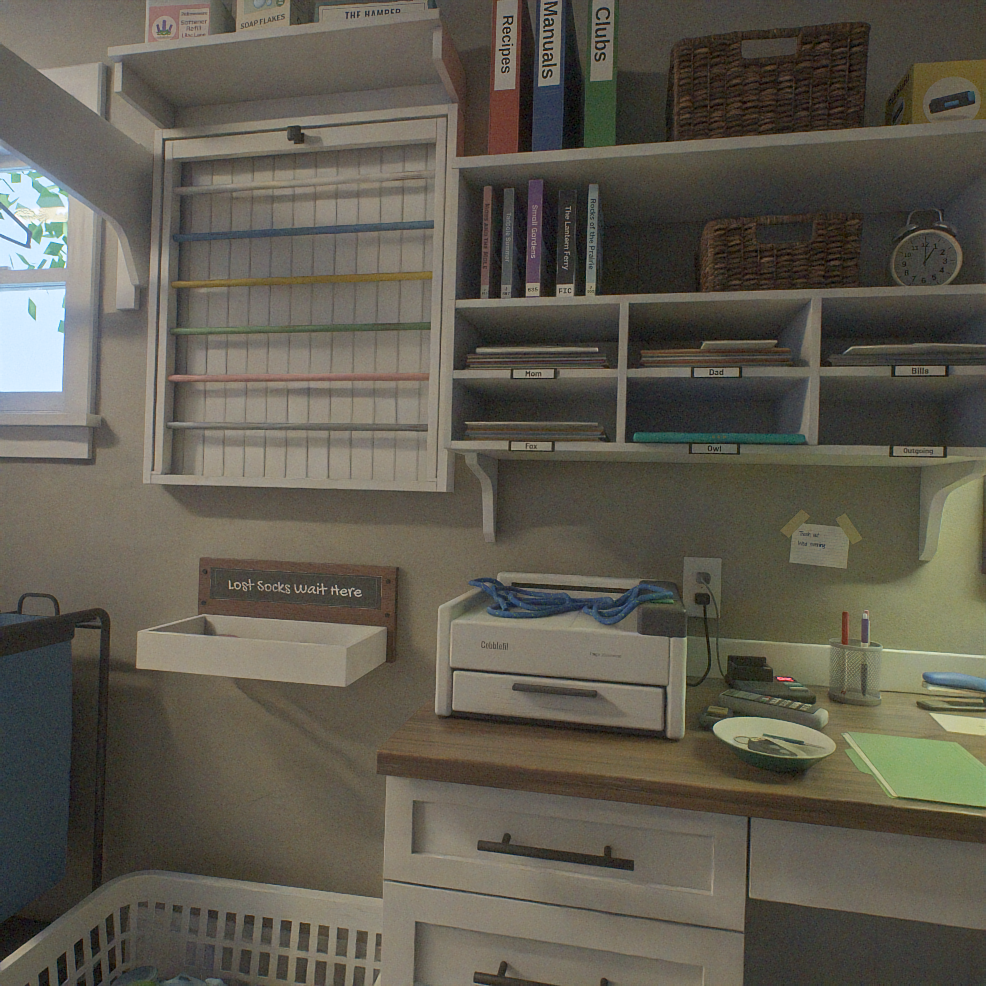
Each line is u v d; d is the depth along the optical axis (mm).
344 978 1412
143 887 1401
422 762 855
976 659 1190
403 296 1412
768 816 773
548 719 959
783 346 1198
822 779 815
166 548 1526
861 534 1244
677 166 1098
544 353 1106
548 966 856
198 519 1512
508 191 1147
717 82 1068
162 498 1530
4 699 1272
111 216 1430
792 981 1243
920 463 1137
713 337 1269
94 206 1389
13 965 1136
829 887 785
